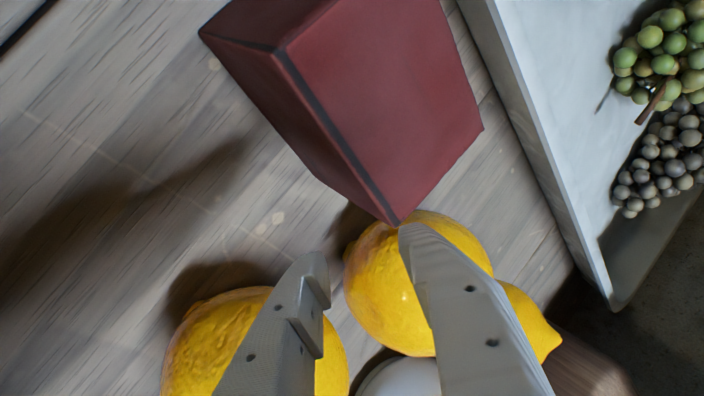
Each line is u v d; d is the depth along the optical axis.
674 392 0.398
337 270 0.219
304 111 0.119
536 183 0.311
